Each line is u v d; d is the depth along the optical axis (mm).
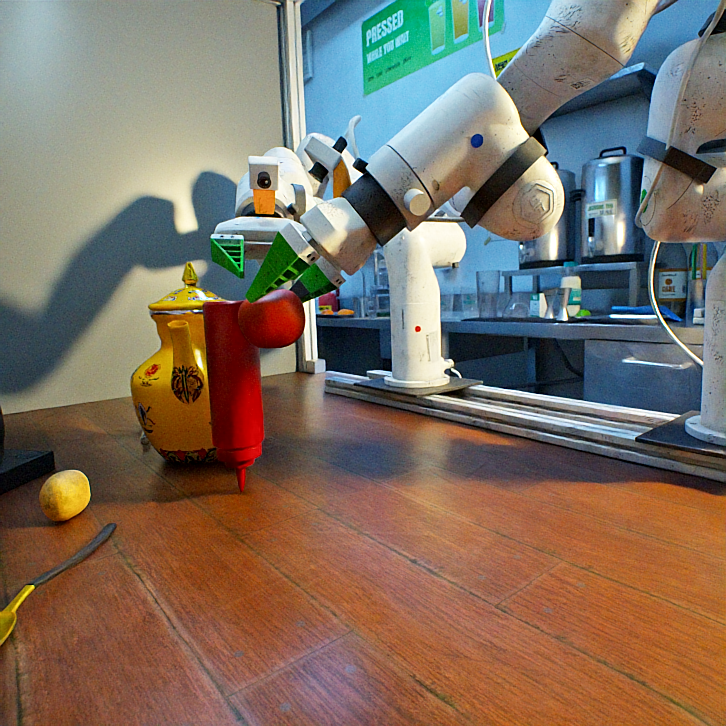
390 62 2801
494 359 2456
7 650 315
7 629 327
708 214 518
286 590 373
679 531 434
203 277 1242
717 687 267
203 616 346
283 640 319
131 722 257
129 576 399
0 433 601
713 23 466
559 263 1910
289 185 743
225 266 570
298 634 324
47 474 645
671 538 423
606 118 1926
